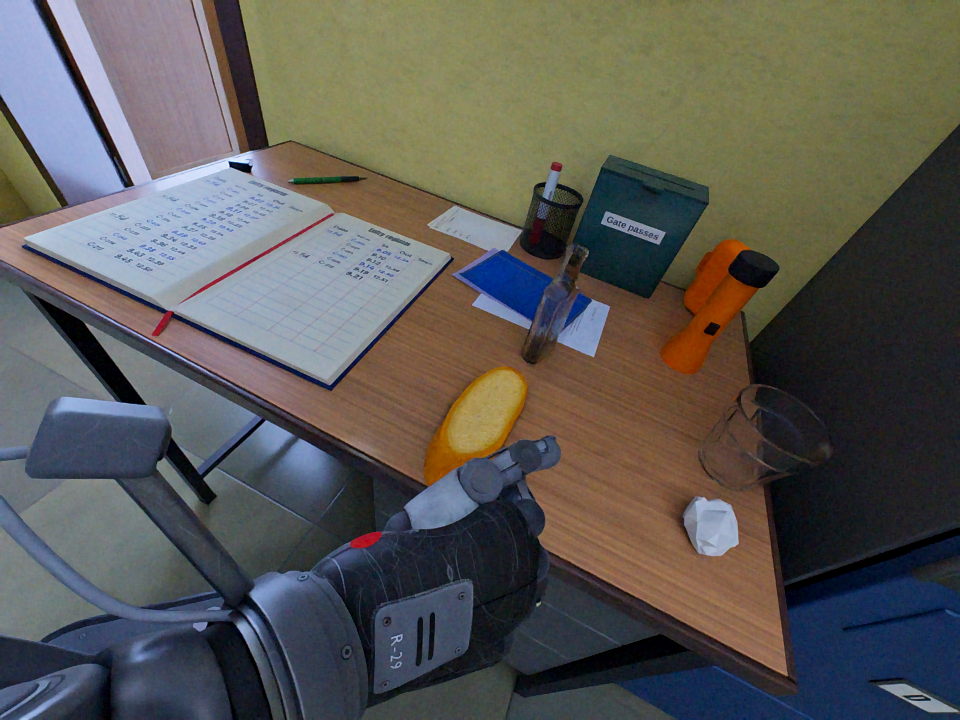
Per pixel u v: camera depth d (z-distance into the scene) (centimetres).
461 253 61.4
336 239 56.1
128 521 92.3
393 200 69.8
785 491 45.3
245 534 94.7
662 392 47.4
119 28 134.6
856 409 40.6
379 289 49.9
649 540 34.0
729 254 53.6
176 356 38.6
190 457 105.2
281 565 91.6
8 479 93.9
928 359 35.3
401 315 48.6
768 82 48.3
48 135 128.6
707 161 55.7
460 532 16.3
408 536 15.8
